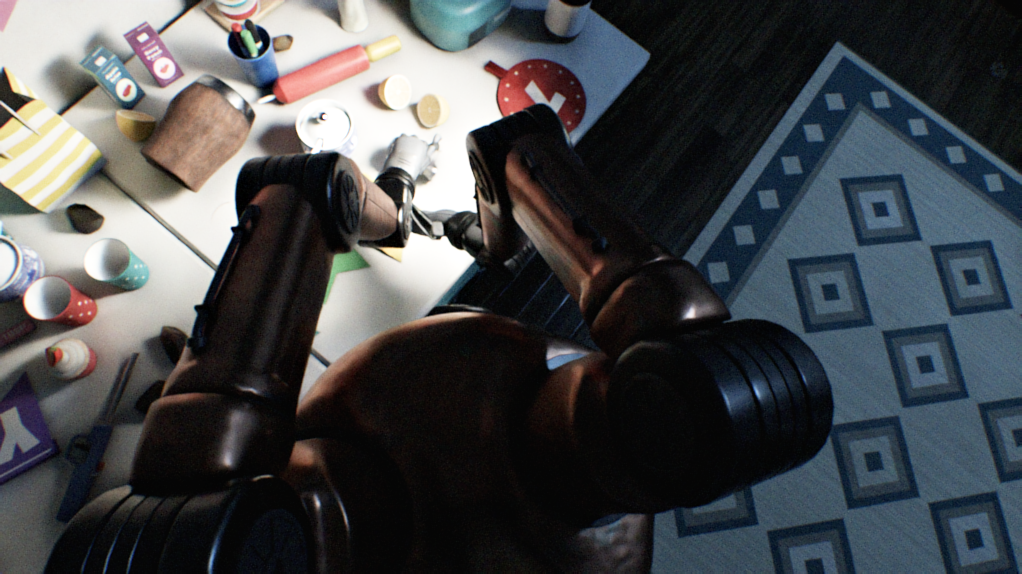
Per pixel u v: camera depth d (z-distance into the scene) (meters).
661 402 0.370
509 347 0.547
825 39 2.241
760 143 2.094
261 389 0.381
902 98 2.205
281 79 1.097
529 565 0.235
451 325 0.558
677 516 1.738
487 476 0.508
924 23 2.314
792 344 0.389
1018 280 2.060
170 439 0.345
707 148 2.066
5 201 1.036
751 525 1.753
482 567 0.264
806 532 1.764
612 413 0.419
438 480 0.504
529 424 0.501
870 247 2.031
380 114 1.153
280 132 1.122
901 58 2.257
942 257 2.051
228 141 1.015
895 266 2.022
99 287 1.016
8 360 0.971
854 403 1.882
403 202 0.840
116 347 0.994
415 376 0.529
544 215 0.502
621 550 0.520
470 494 0.508
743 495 1.773
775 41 2.214
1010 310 2.026
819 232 2.024
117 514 0.325
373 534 0.438
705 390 0.343
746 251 1.977
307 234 0.482
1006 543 1.817
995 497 1.851
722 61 2.165
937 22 2.323
